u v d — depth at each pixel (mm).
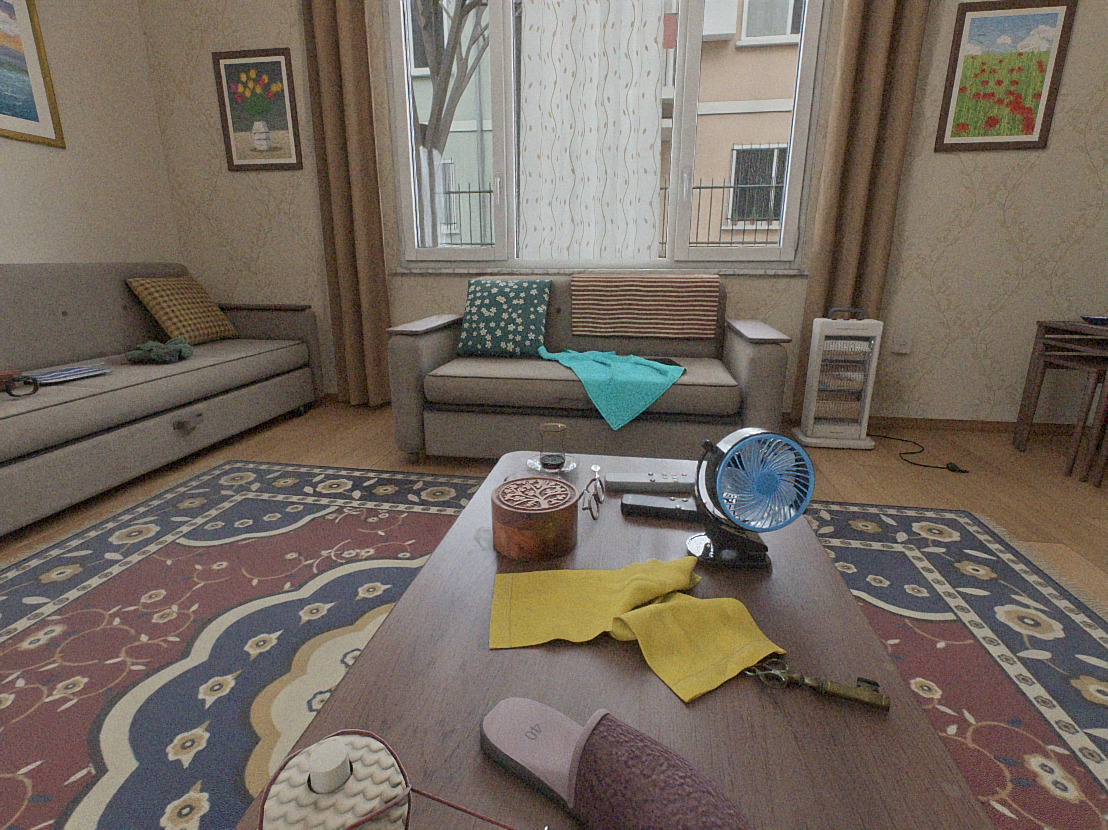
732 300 2924
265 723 1084
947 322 2783
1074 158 2521
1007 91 2489
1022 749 1025
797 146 2697
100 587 1529
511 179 2976
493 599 725
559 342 2769
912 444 2698
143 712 1111
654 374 2206
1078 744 1036
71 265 2524
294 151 3089
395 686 581
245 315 3210
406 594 739
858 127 2594
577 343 2755
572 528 838
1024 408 2590
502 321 2558
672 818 397
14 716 1101
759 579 773
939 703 1131
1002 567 1626
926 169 2626
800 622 683
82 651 1282
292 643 1308
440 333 2539
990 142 2547
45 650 1285
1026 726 1075
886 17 2388
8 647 1295
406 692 573
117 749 1027
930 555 1692
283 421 3078
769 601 724
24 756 1013
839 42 2487
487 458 2513
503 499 842
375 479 2270
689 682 581
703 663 607
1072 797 934
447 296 3172
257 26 2955
